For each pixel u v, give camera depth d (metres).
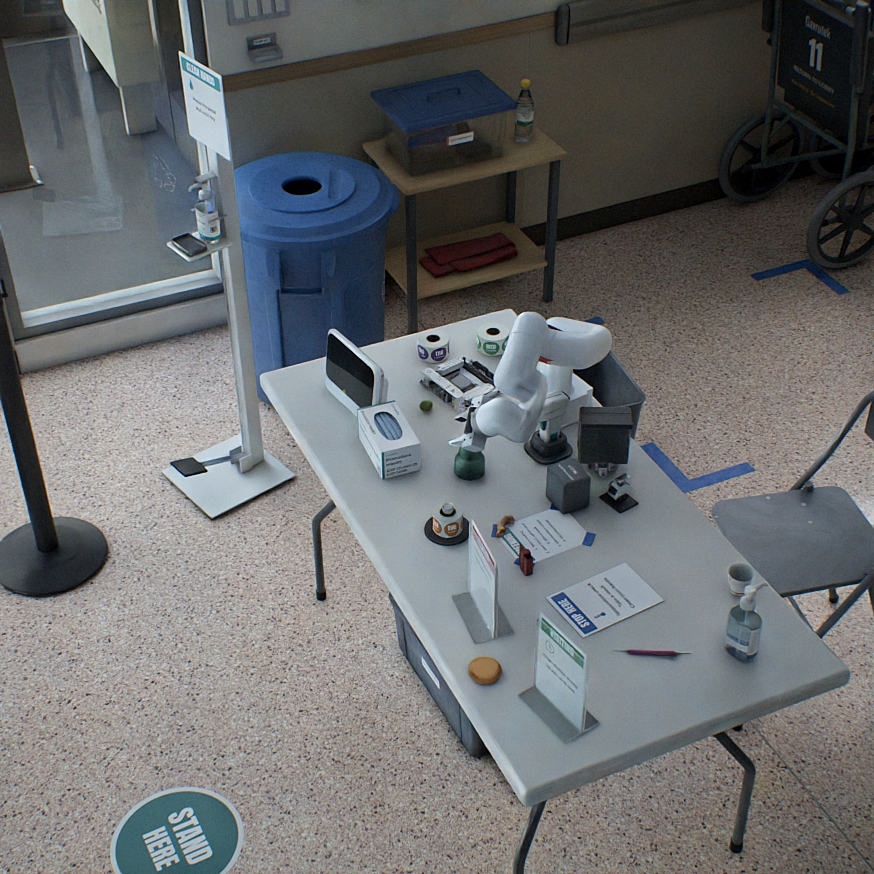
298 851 3.503
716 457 4.673
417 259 5.320
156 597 4.189
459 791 3.635
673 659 2.987
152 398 4.951
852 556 3.642
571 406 3.582
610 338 3.436
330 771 3.688
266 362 4.774
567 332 3.458
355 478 3.455
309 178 4.645
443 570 3.201
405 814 3.583
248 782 3.665
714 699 2.903
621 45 5.355
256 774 3.684
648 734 2.833
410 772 3.683
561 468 3.329
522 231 5.651
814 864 3.470
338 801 3.615
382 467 3.428
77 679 3.946
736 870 3.456
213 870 3.465
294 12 4.731
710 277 5.531
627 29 5.289
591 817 3.572
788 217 5.878
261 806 3.607
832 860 3.479
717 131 5.793
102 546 4.333
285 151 5.004
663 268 5.587
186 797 3.632
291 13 4.729
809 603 4.149
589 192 5.689
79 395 4.968
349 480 3.450
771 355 5.119
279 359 4.712
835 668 2.968
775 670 2.963
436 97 4.903
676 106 5.630
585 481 3.305
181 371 5.076
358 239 4.458
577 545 3.261
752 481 4.576
